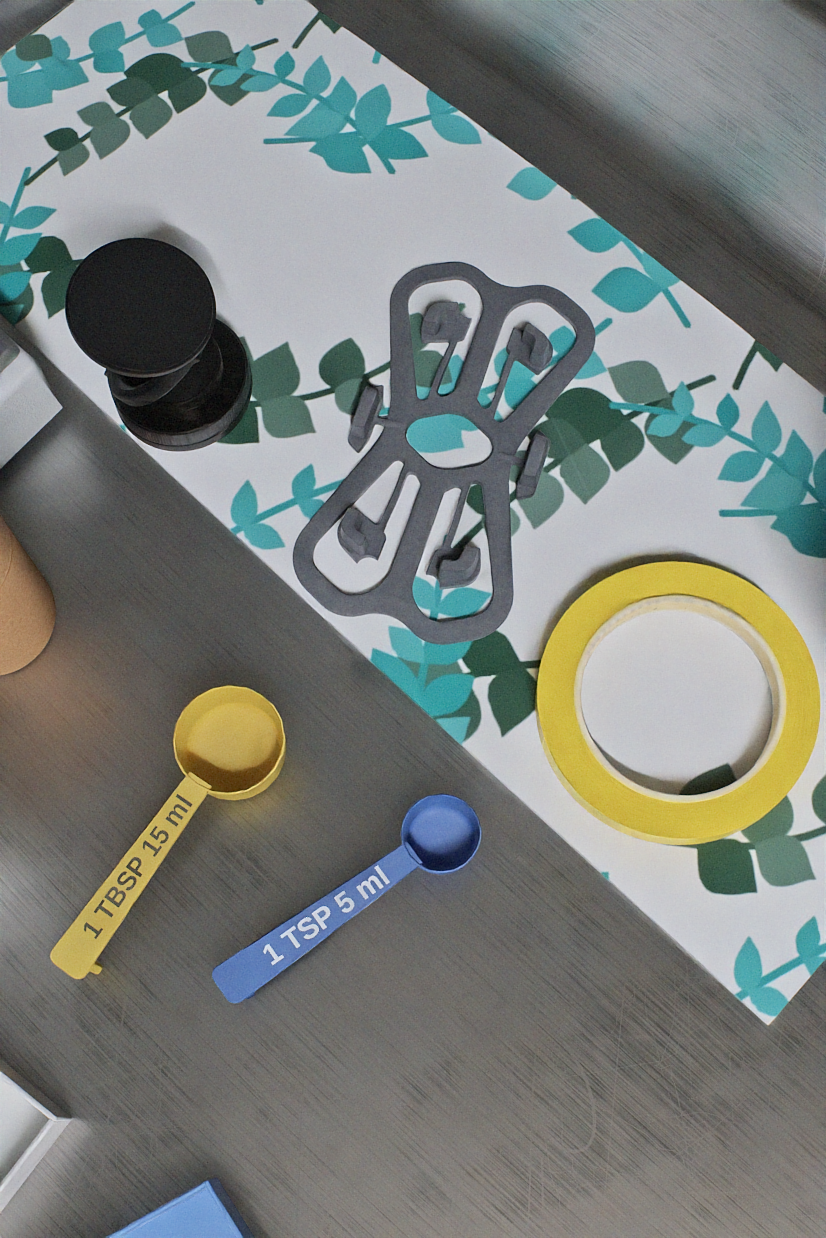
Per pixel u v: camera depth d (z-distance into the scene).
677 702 0.567
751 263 0.635
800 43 0.500
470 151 0.651
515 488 0.596
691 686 0.569
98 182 0.646
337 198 0.642
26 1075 0.522
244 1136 0.516
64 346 0.618
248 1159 0.513
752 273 0.634
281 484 0.597
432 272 0.625
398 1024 0.530
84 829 0.553
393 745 0.564
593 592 0.568
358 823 0.554
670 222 0.642
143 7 0.681
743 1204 0.507
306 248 0.633
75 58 0.671
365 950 0.539
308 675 0.573
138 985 0.534
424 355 0.616
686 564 0.572
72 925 0.520
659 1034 0.528
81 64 0.669
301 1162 0.513
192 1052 0.526
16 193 0.645
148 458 0.603
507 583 0.580
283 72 0.666
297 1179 0.511
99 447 0.605
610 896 0.545
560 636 0.562
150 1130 0.516
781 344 0.622
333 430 0.604
